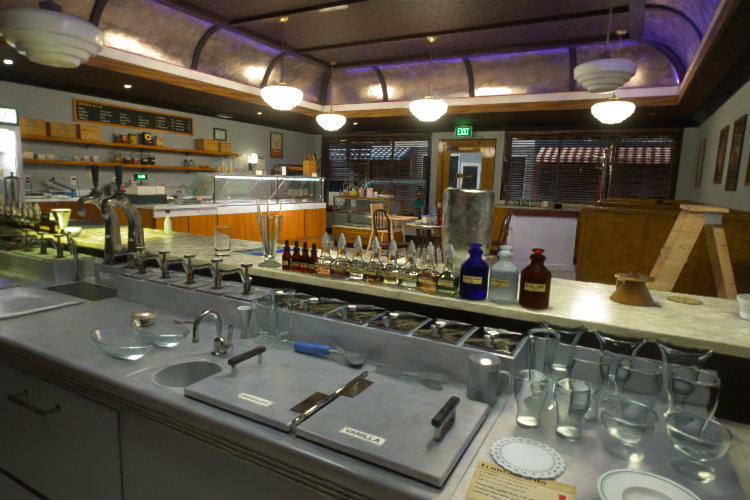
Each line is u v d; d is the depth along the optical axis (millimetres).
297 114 8047
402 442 799
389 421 868
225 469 907
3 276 2001
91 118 6260
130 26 5128
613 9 4795
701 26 4333
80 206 1774
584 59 6208
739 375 1246
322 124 7411
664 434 894
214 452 917
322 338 1281
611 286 1516
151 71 5423
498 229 8318
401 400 953
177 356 1192
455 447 790
